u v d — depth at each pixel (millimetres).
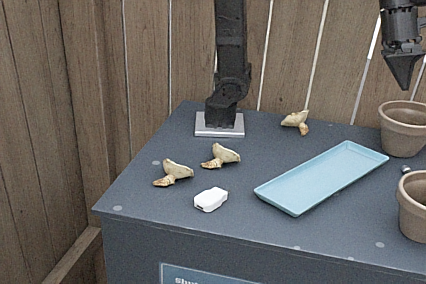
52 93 1240
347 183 919
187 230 833
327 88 1177
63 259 1486
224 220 849
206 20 1150
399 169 998
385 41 908
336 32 1093
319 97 1196
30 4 1078
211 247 850
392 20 876
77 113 1350
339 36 1097
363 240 821
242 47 965
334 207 890
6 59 1046
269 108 1246
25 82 1126
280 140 1072
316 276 830
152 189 912
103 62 1261
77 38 1211
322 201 903
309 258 809
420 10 1025
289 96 1213
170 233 854
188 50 1206
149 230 862
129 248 904
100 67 1252
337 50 1117
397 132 977
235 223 844
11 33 1041
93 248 1580
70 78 1287
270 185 914
